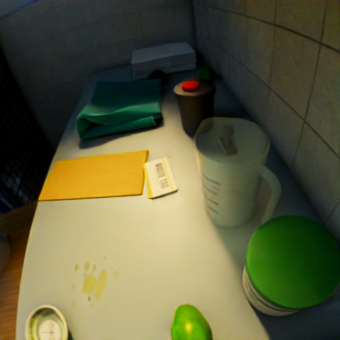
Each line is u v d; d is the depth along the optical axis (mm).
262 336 262
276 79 443
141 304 306
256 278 228
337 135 303
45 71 1013
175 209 435
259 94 550
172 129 628
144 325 282
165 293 319
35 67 972
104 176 510
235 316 288
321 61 289
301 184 447
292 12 310
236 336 266
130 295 317
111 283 331
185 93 512
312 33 285
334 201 342
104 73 1081
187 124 581
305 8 275
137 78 933
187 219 417
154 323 285
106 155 564
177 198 454
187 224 409
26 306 285
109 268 351
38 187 1156
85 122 600
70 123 722
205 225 405
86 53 1030
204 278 335
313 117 354
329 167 341
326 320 263
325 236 254
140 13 963
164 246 379
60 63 1016
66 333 246
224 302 304
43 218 431
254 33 472
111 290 322
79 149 602
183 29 1085
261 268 236
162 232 400
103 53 1062
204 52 1023
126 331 274
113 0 872
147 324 284
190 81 541
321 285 211
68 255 367
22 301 291
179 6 985
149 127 646
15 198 894
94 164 542
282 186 456
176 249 374
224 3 587
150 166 516
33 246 378
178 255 366
